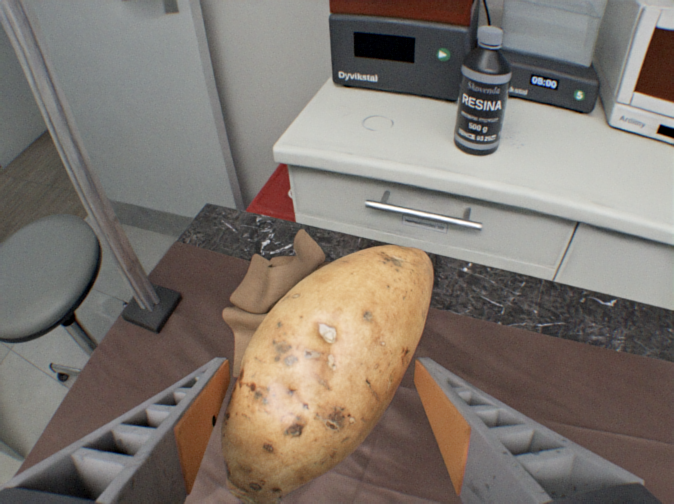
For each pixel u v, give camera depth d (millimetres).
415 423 414
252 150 1440
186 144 1330
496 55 494
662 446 357
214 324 509
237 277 557
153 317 505
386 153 603
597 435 379
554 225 592
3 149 2284
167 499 81
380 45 655
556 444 79
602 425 385
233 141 1439
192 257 586
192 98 1187
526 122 653
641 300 620
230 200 1451
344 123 663
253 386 130
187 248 598
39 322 733
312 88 1195
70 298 777
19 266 814
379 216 703
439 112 677
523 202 545
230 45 1170
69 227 892
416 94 722
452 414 105
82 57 1193
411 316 144
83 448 73
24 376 1295
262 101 1282
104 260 1680
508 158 586
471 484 89
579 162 577
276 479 124
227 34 1145
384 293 140
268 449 124
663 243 532
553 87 652
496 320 492
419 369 146
